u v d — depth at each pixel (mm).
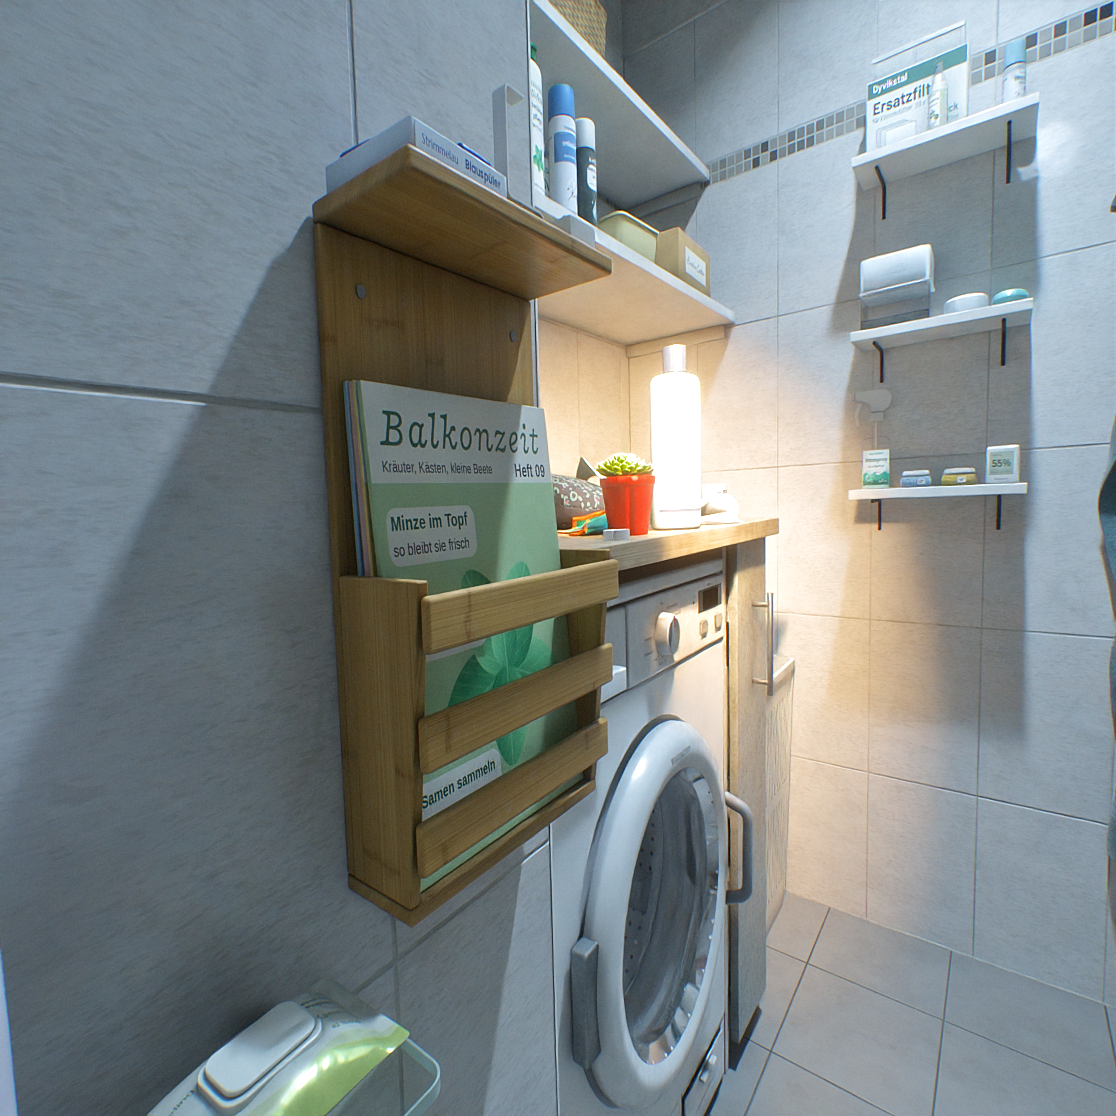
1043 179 1350
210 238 356
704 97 1807
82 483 310
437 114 494
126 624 327
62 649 305
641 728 919
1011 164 1382
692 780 1014
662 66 1882
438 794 430
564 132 1174
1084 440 1340
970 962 1530
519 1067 609
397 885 402
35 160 292
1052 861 1430
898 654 1598
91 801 316
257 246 379
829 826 1741
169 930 347
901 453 1560
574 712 566
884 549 1600
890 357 1559
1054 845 1426
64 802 307
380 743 402
